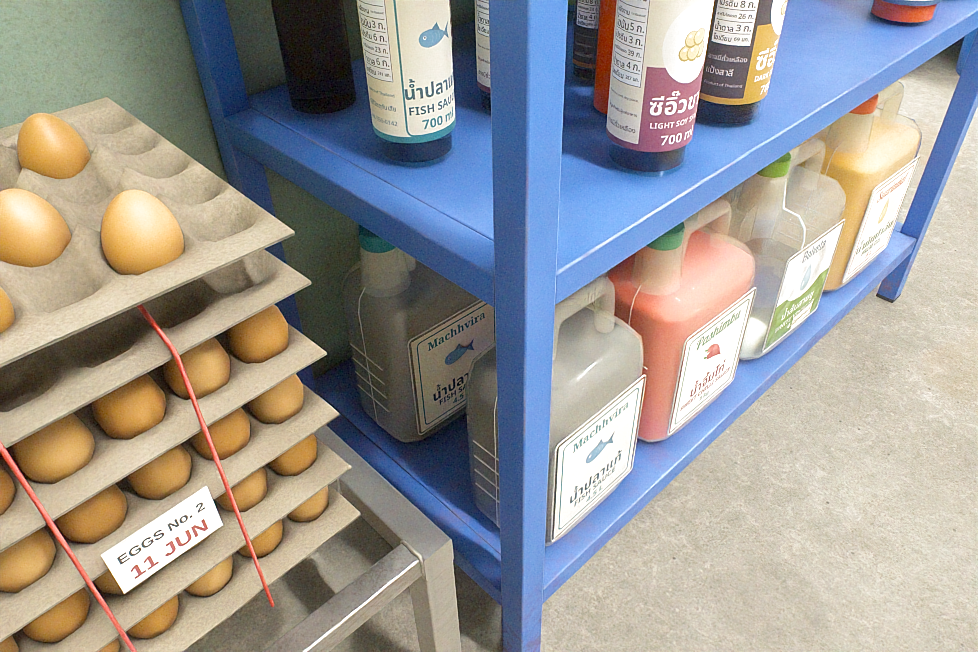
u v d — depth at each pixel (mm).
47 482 454
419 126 631
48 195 465
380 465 930
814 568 962
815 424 1151
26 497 440
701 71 593
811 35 887
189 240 452
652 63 572
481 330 921
